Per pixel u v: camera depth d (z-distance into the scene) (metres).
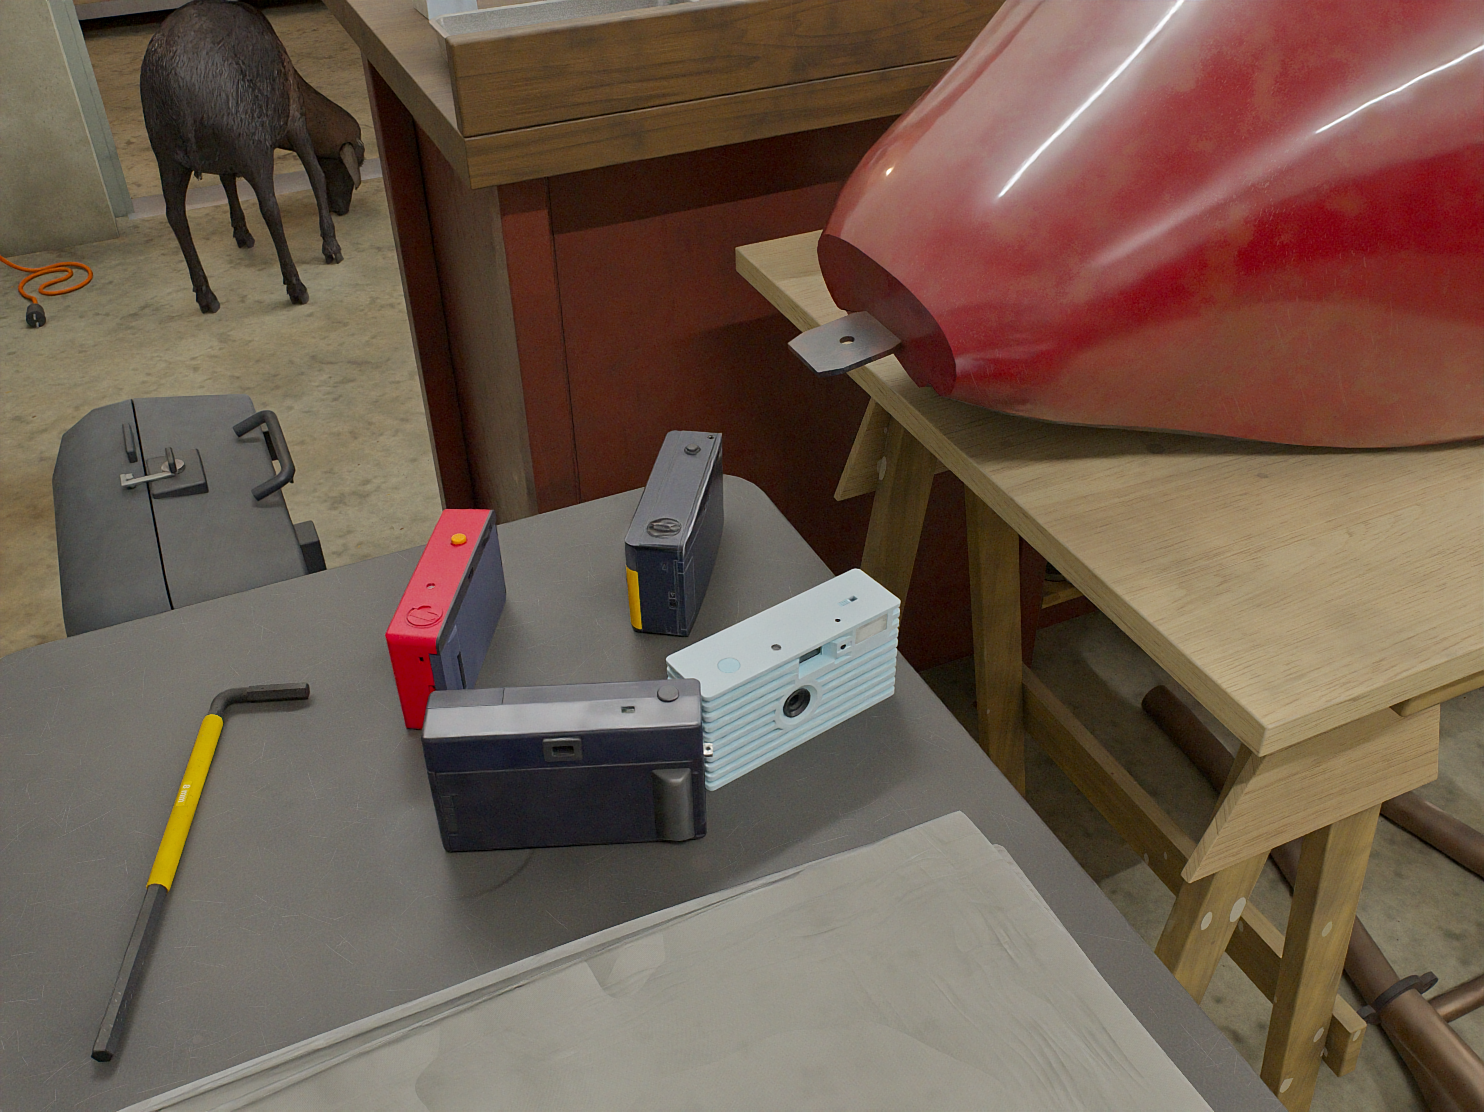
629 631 0.764
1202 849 0.844
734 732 0.655
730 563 0.814
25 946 0.598
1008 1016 0.535
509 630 0.767
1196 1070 0.539
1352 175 0.688
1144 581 0.743
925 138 0.813
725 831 0.644
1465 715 1.752
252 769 0.682
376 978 0.581
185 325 2.706
